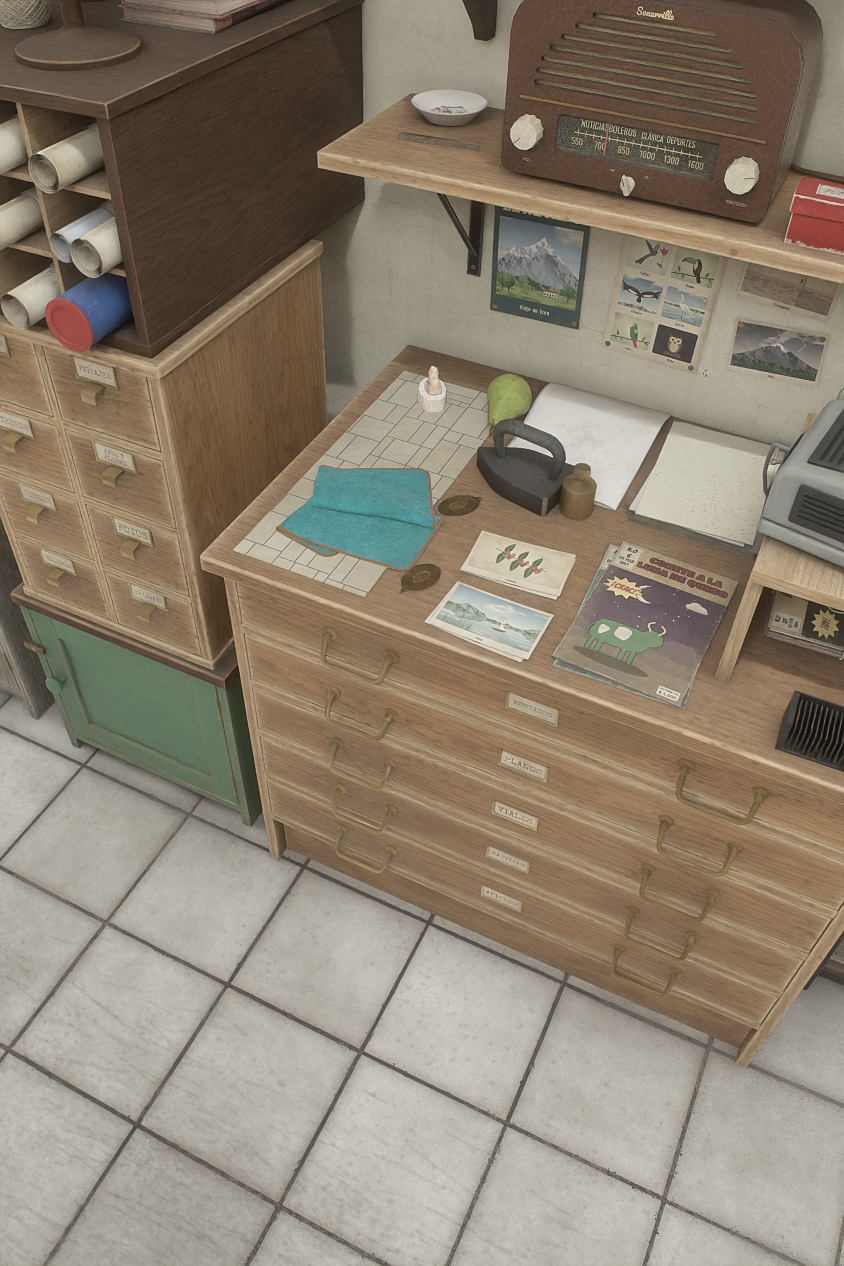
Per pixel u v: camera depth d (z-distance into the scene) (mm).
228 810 2094
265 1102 1679
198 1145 1626
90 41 1168
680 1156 1633
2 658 2122
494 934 1883
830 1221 1565
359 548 1431
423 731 1493
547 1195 1587
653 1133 1659
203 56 1198
